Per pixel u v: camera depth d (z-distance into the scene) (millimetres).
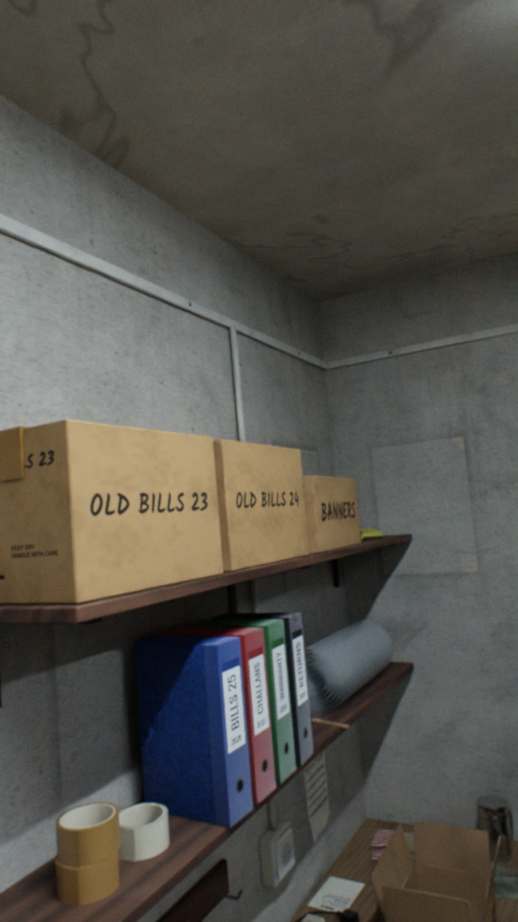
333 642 1763
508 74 1171
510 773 1964
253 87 1149
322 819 1874
